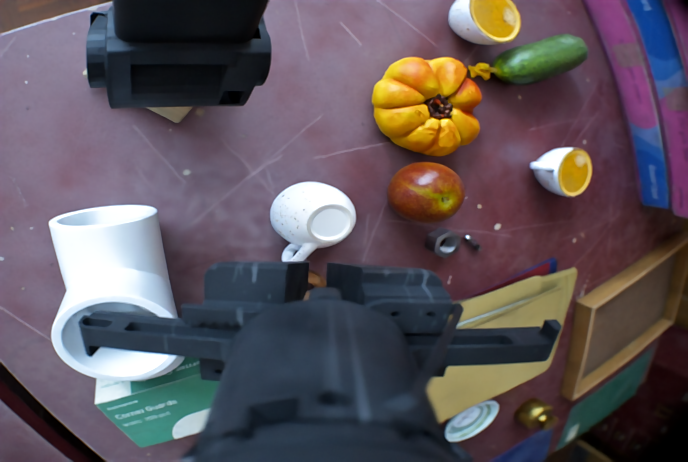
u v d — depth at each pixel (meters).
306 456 0.057
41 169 0.280
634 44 0.377
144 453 0.376
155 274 0.268
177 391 0.309
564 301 0.489
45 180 0.283
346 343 0.097
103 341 0.137
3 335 0.300
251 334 0.115
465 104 0.338
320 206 0.309
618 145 0.480
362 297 0.143
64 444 0.343
